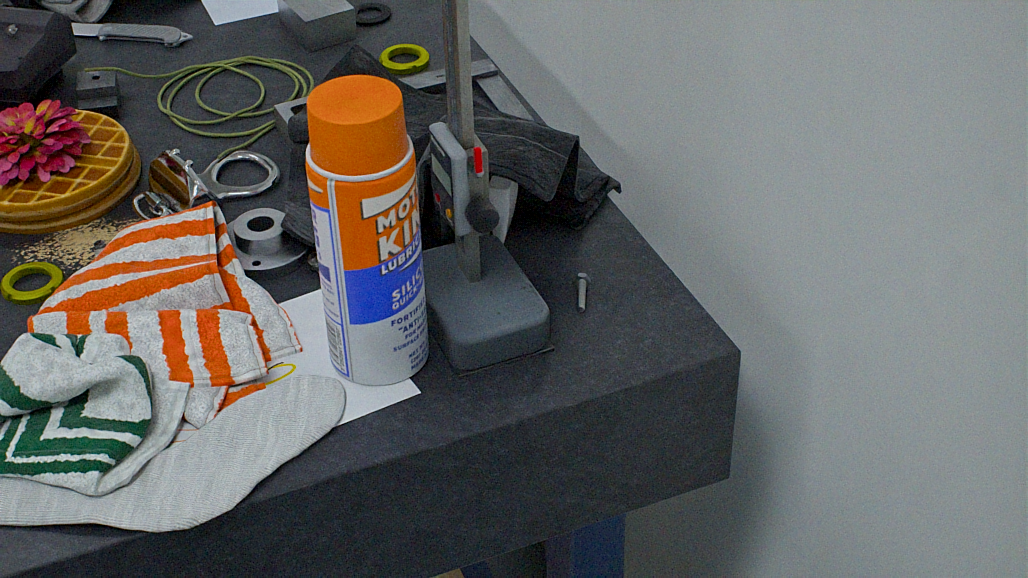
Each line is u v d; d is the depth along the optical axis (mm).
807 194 1235
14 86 1534
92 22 1722
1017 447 1051
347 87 1102
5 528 1099
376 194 1095
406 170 1104
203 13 1739
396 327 1176
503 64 1861
